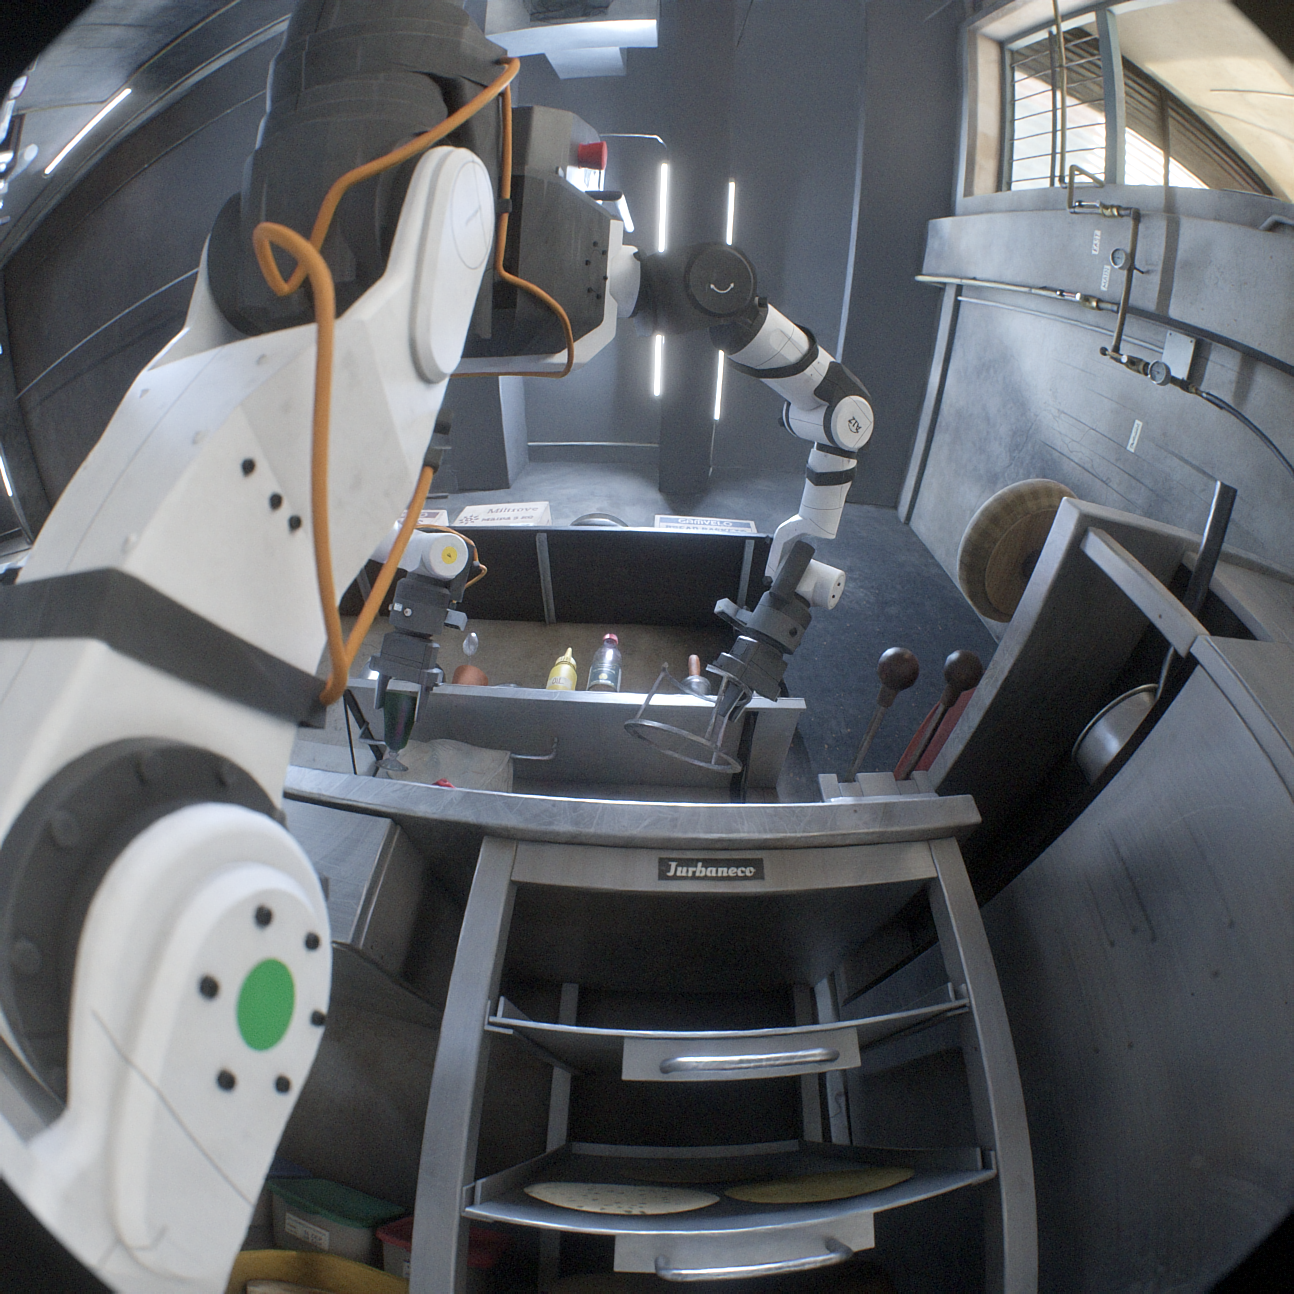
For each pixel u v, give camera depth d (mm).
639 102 1562
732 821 414
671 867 401
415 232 170
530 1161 311
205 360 142
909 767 490
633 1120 600
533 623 1630
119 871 62
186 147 1164
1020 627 405
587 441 2745
